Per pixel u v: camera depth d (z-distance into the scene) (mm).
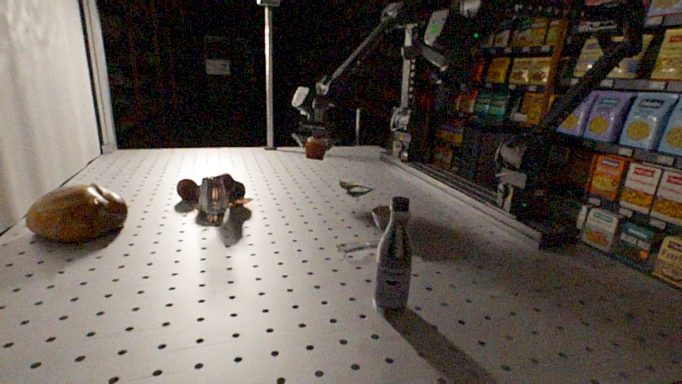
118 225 896
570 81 2132
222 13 9597
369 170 1552
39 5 1124
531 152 927
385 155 1674
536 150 930
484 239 938
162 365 503
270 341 556
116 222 893
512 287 728
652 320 645
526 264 821
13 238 838
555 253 879
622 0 900
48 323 574
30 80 1037
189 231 911
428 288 717
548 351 560
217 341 551
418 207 1144
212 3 8311
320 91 1175
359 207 1123
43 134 1098
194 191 1041
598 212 2023
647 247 1790
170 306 638
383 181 1403
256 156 1712
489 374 512
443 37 779
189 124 7845
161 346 543
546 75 2297
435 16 800
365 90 5111
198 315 607
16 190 929
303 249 845
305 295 673
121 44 2632
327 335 574
